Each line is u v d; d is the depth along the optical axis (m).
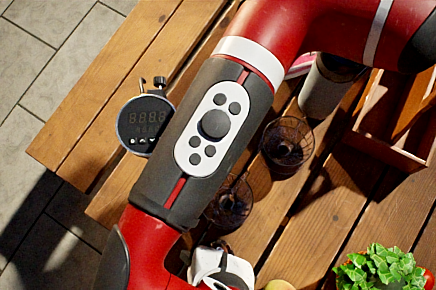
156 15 1.268
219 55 0.421
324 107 0.749
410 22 0.377
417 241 0.767
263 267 0.768
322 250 0.770
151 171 0.390
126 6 1.786
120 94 1.207
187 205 0.382
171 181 0.378
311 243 0.774
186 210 0.383
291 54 0.435
